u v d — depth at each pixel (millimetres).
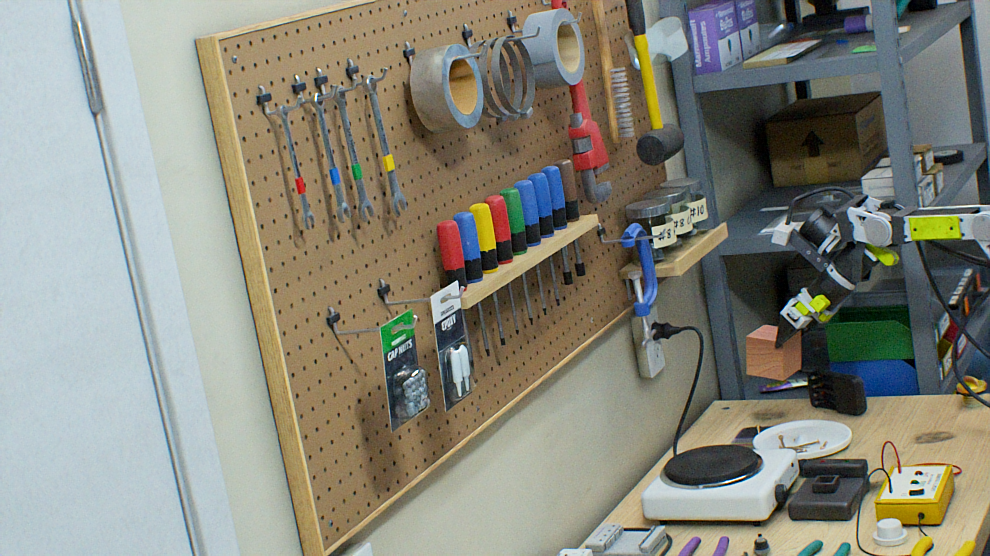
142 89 1744
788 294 3682
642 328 2909
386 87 2149
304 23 1984
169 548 1740
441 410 2227
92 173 1668
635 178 2907
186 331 1763
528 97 2383
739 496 2563
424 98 2148
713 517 2591
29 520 1558
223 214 1858
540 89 2575
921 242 3032
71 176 1640
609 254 2781
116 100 1686
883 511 2483
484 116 2348
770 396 3295
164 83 1778
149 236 1719
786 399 3164
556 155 2613
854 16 3375
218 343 1835
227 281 1857
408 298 2166
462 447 2329
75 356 1629
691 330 3189
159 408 1744
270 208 1896
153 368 1733
